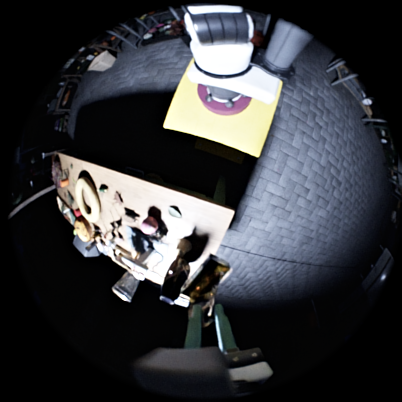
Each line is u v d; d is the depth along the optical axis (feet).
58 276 6.676
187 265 1.671
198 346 0.199
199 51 0.287
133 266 1.495
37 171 1.768
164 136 3.669
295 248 4.483
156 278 2.365
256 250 4.792
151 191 1.525
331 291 5.978
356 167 2.446
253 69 0.415
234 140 1.156
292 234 4.252
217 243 1.664
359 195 2.791
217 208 1.467
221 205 1.478
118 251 2.240
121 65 2.266
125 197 1.641
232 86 0.538
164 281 1.342
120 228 1.931
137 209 1.679
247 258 5.031
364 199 2.706
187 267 1.640
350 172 2.673
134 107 3.313
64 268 8.804
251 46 0.223
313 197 3.544
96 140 4.023
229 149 3.507
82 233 1.934
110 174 1.540
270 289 5.871
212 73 0.475
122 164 3.501
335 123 2.185
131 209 1.702
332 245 4.090
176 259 1.473
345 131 2.102
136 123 3.585
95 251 3.645
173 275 1.419
